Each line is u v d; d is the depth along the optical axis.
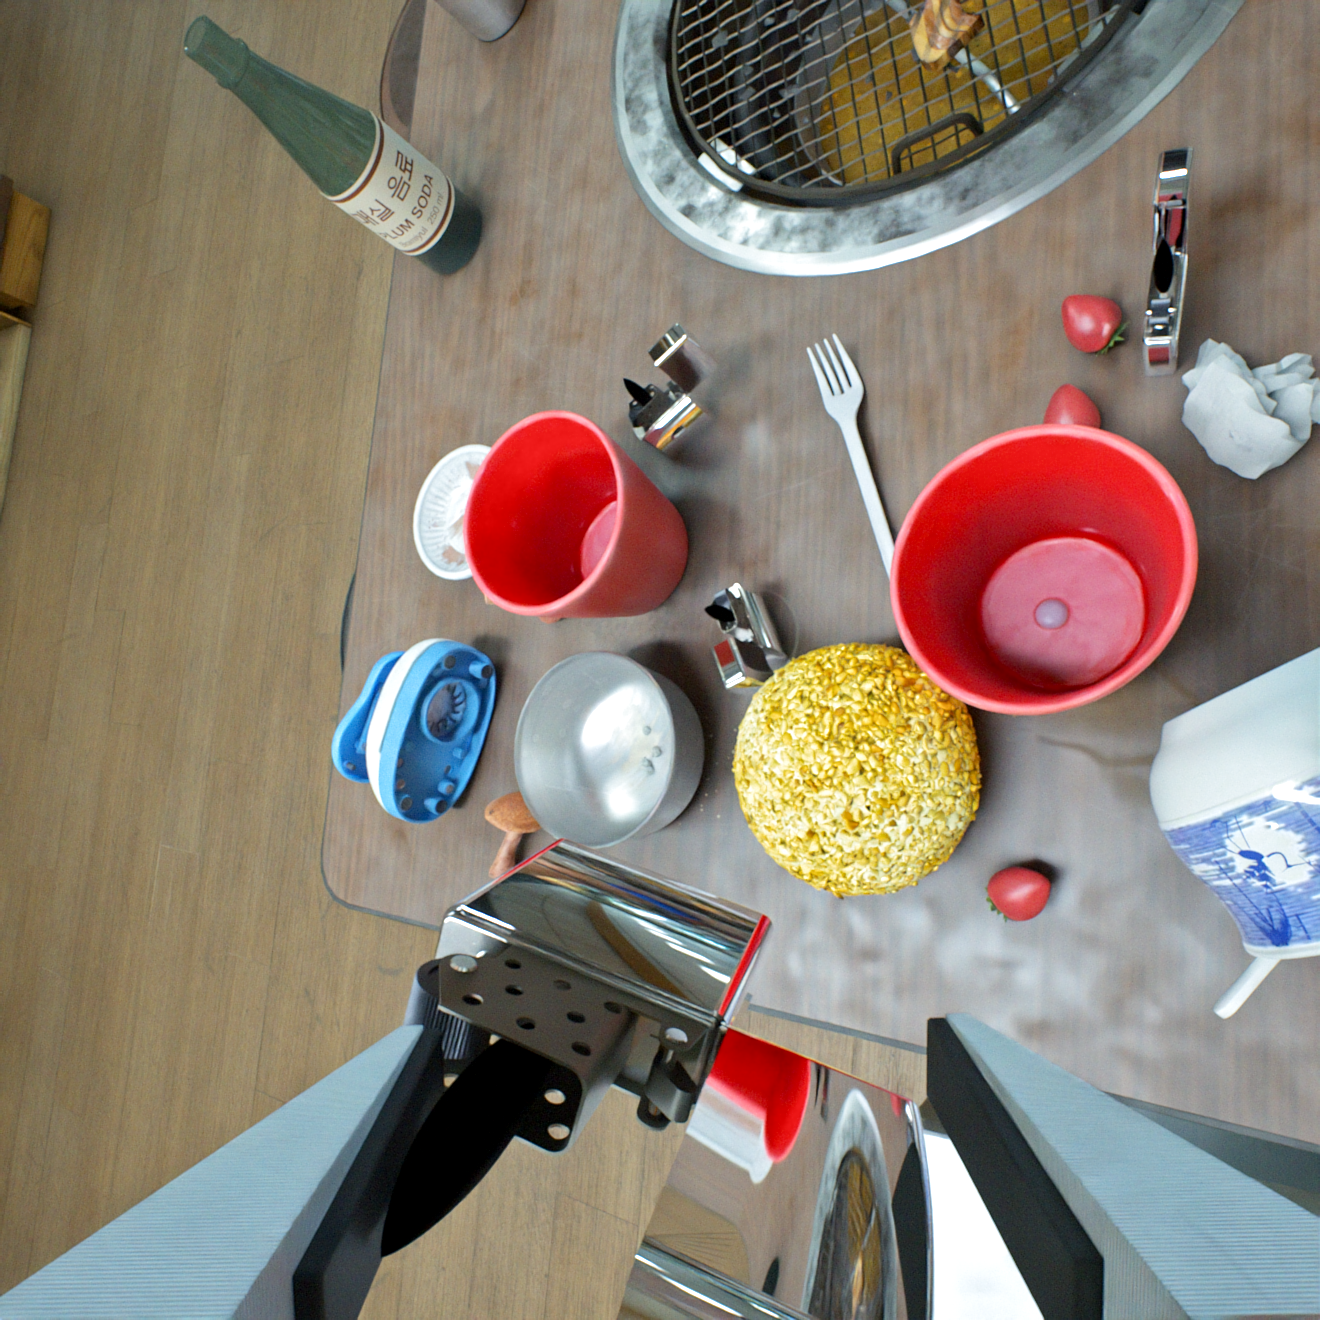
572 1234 1.313
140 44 2.568
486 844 0.564
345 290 1.902
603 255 0.576
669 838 0.495
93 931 2.097
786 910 0.454
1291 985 0.343
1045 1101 0.070
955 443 0.439
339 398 1.865
